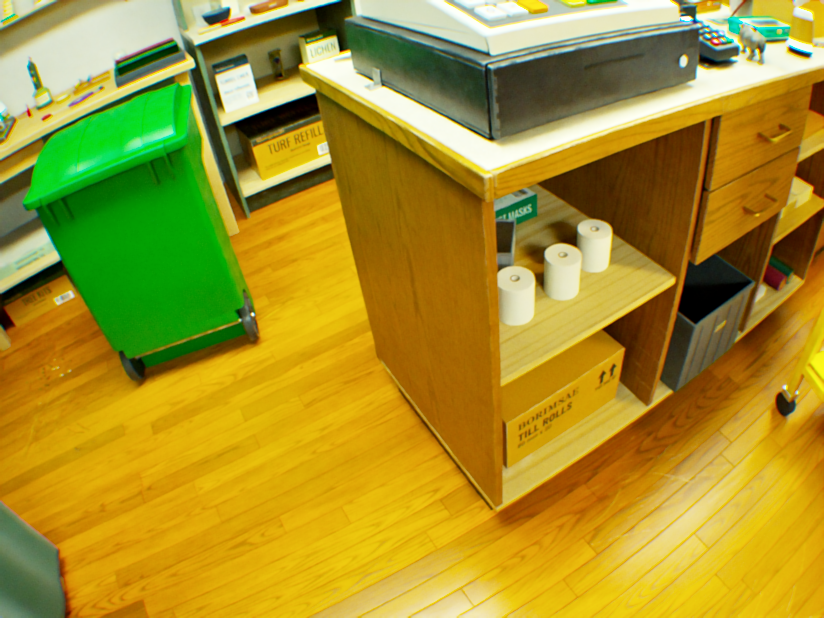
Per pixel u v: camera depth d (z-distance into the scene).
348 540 1.270
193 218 1.420
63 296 2.123
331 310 1.884
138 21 2.031
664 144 0.920
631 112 0.702
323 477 1.410
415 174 0.801
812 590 0.966
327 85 0.924
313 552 1.252
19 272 1.914
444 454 1.425
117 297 1.470
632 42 0.659
